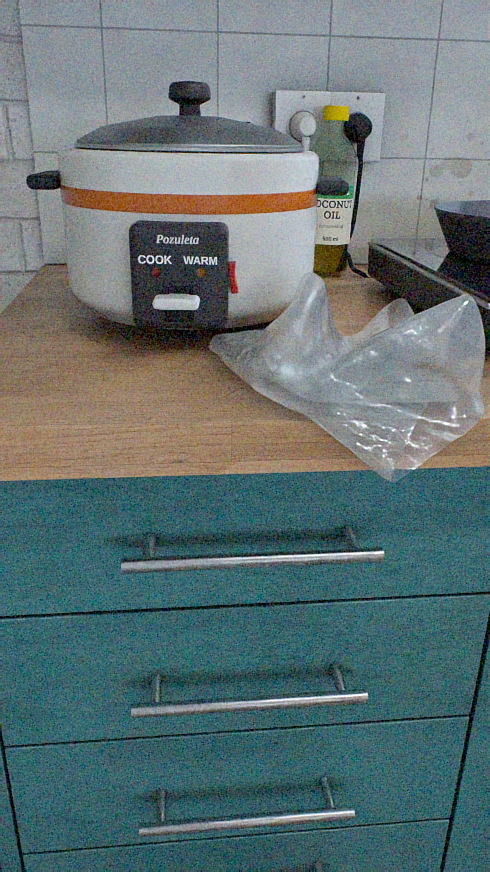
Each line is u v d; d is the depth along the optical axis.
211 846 0.717
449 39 0.955
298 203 0.647
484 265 0.745
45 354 0.621
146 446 0.485
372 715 0.666
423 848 0.753
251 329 0.712
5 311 0.761
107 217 0.618
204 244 0.588
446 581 0.610
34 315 0.747
